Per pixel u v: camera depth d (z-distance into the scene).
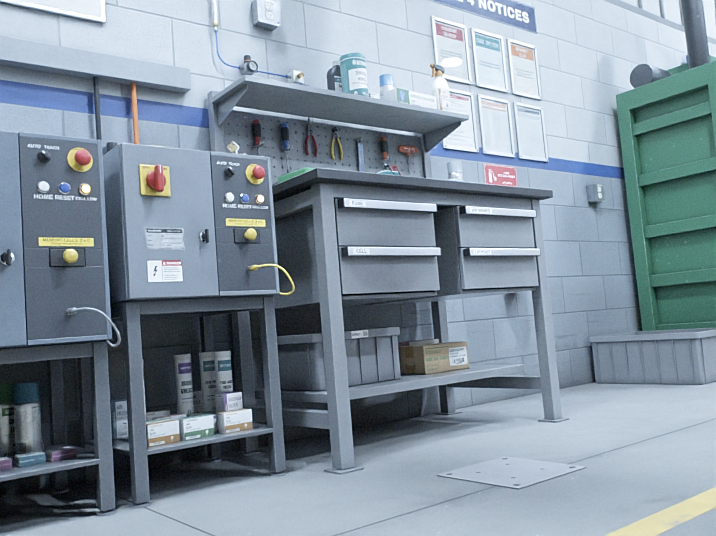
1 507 1.941
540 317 2.710
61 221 1.732
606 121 4.365
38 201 1.704
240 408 2.119
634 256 4.273
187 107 2.602
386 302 2.784
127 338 1.834
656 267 4.228
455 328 3.334
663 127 4.155
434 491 1.722
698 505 1.423
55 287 1.705
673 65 4.996
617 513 1.415
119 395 2.326
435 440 2.460
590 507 1.473
